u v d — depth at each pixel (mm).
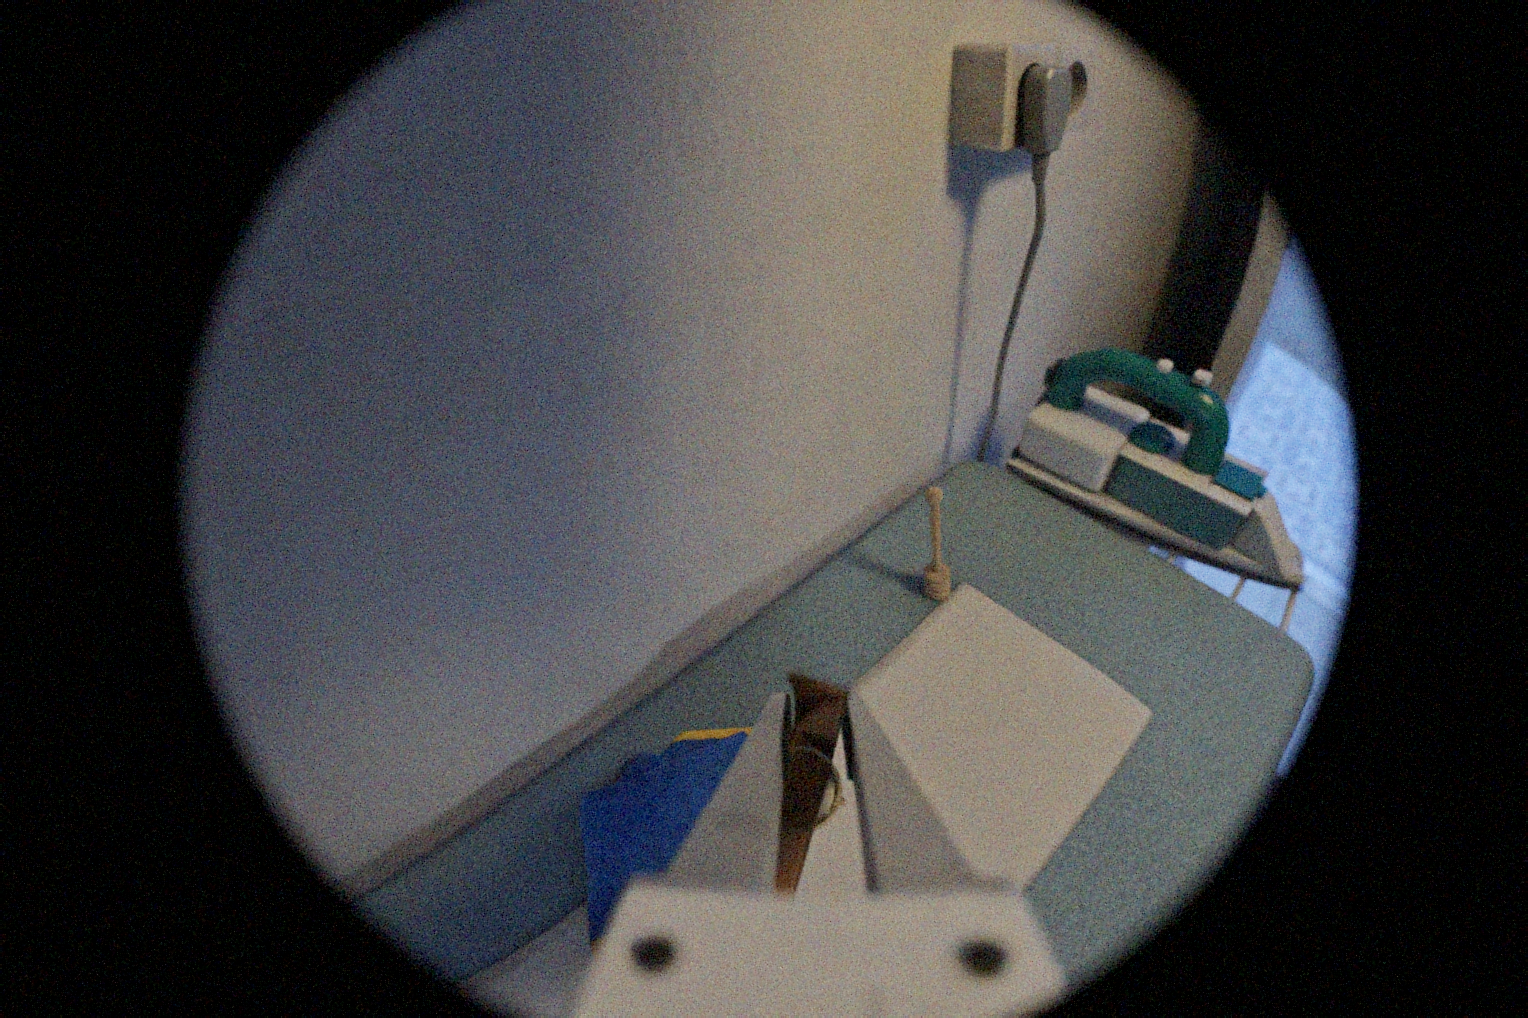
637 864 291
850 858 290
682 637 424
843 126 275
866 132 286
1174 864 252
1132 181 532
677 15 195
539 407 251
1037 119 289
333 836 290
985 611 394
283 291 161
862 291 352
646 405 290
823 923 68
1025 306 509
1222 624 352
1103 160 469
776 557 452
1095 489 456
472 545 265
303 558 211
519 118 183
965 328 458
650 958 61
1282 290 785
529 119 185
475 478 248
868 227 326
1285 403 1735
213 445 166
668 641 415
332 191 156
